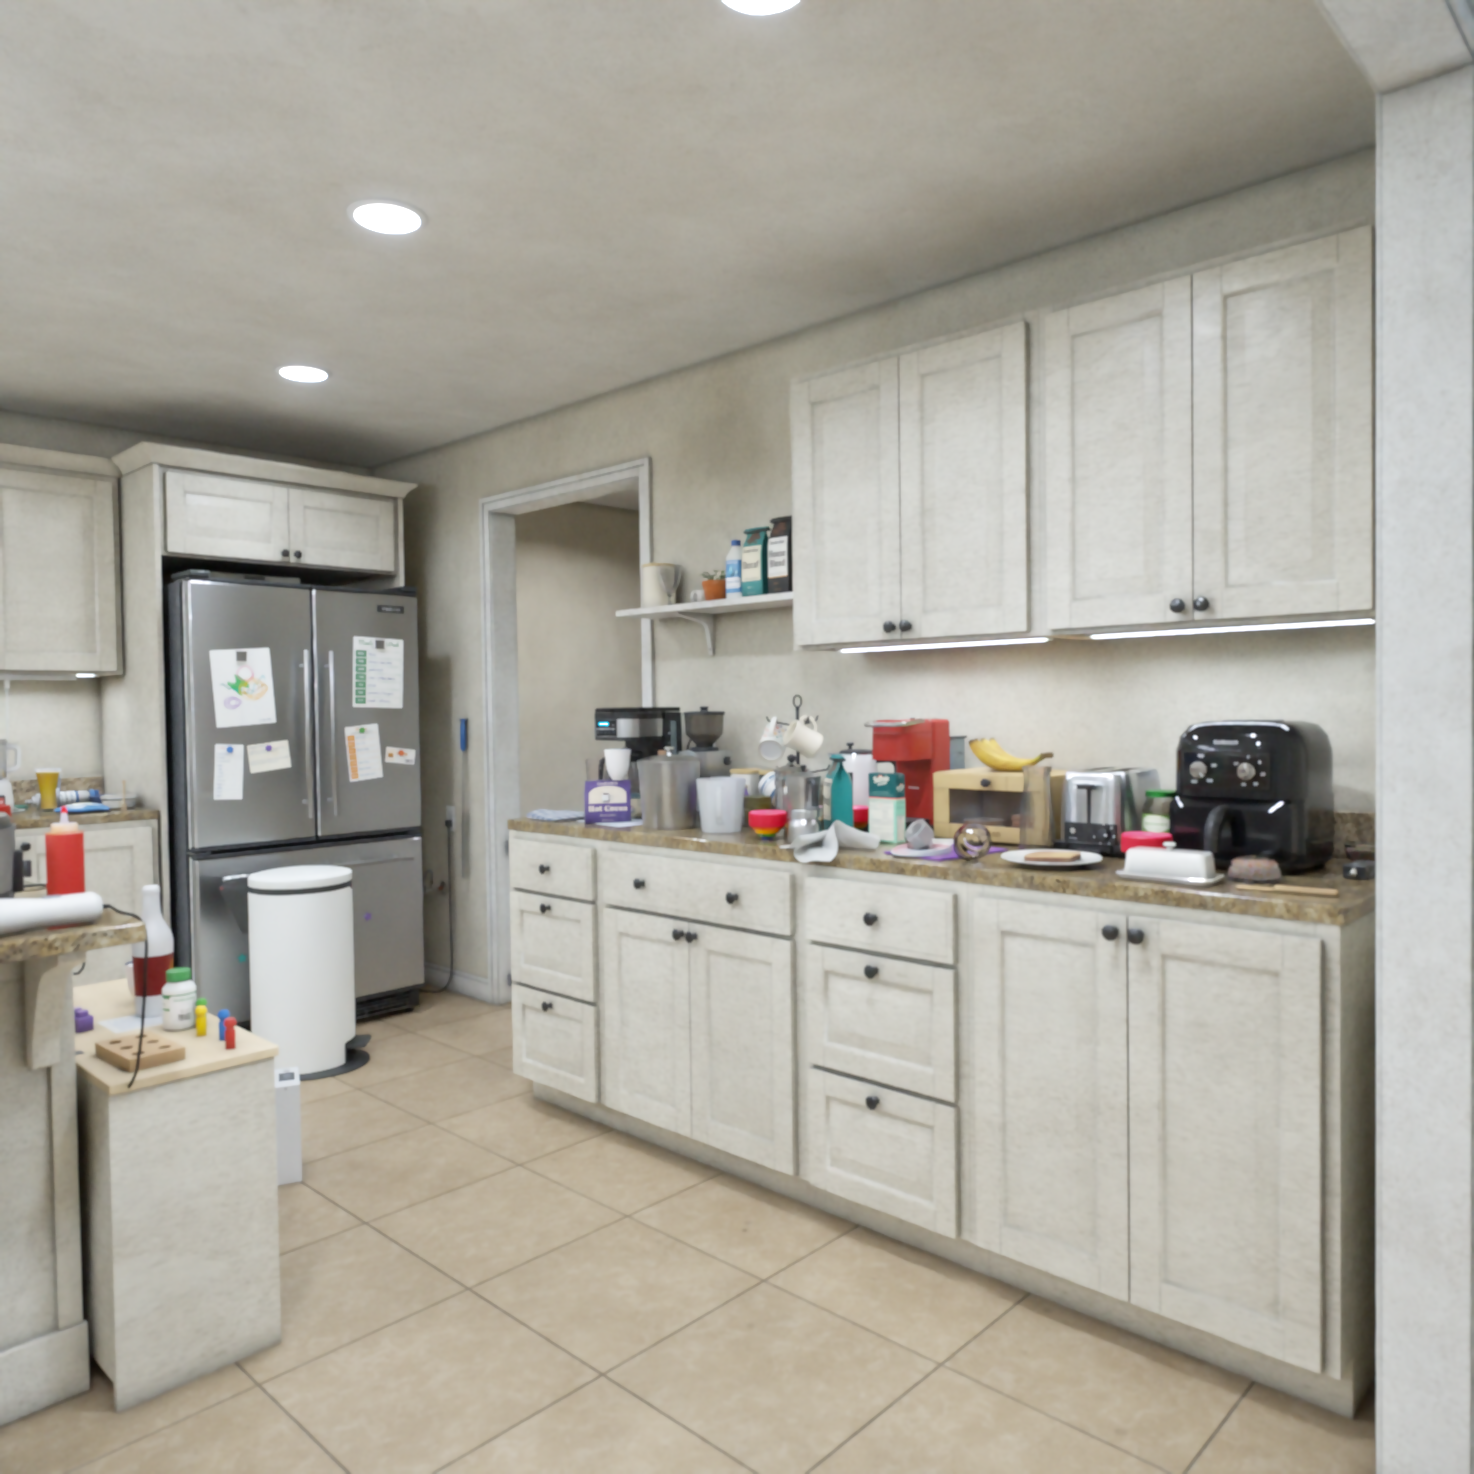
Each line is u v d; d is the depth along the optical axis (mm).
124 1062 2048
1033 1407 1965
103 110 2129
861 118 2196
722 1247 2559
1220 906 1973
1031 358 2561
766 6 1830
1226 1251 1966
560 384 3970
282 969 3751
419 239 2732
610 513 6402
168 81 2034
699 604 3498
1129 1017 2078
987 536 2633
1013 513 2582
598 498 6138
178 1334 2056
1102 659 2787
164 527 4032
